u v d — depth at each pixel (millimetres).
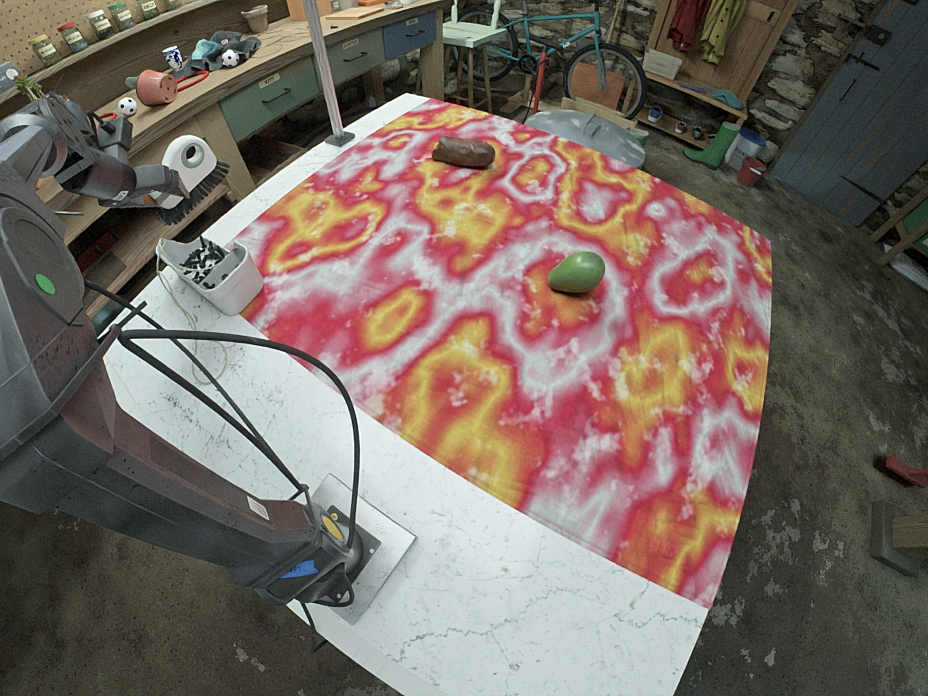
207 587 887
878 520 913
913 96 1204
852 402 1227
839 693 654
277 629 847
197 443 441
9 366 79
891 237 1844
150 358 151
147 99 685
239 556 188
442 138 721
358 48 1121
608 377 506
